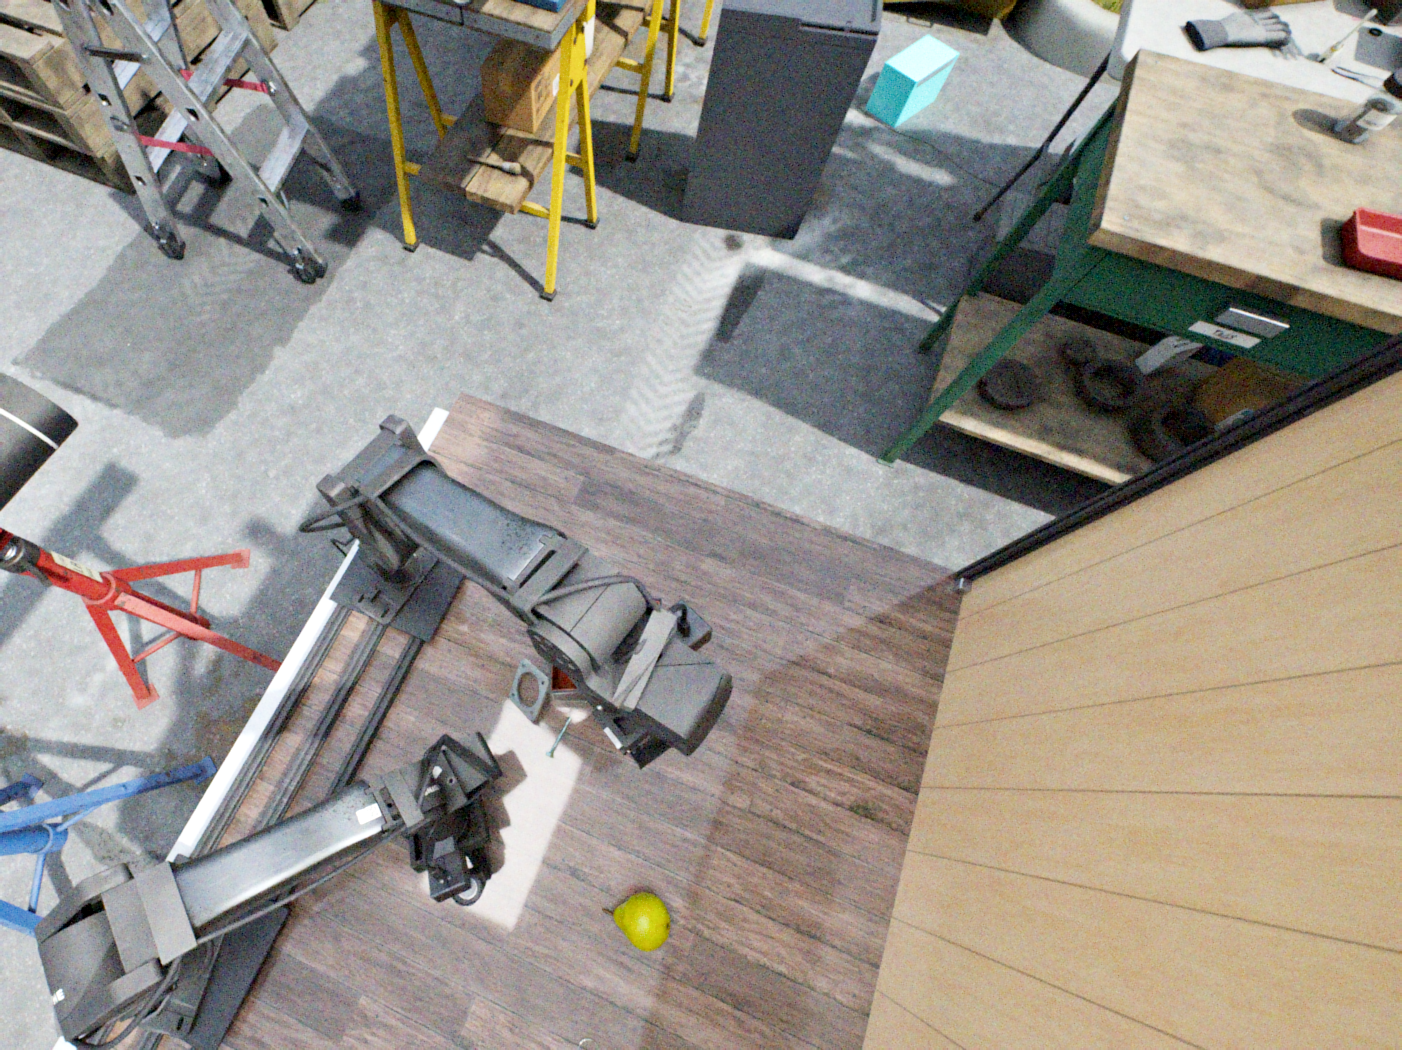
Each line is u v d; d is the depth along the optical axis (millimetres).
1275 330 1076
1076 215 1235
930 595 849
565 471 917
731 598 848
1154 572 541
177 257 2100
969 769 683
